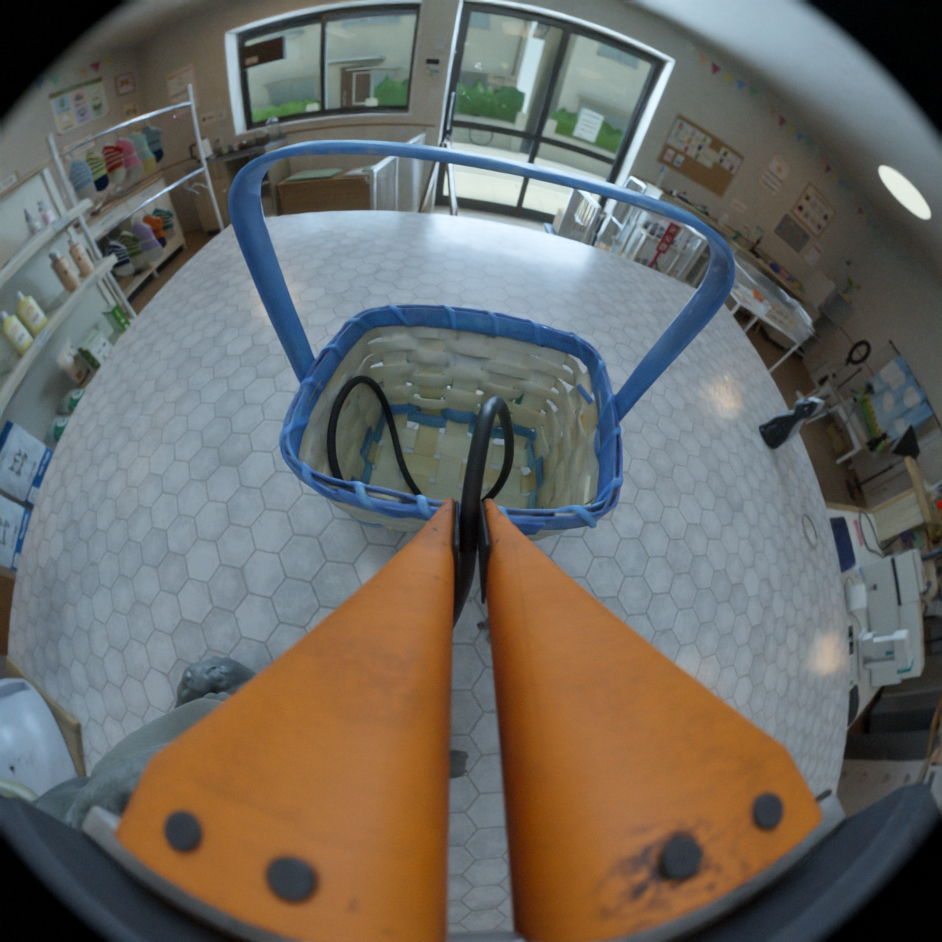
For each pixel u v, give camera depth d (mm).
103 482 209
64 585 152
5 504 280
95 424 232
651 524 284
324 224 468
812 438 1946
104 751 98
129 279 1408
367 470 251
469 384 248
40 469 427
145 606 177
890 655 247
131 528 201
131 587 180
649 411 351
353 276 387
